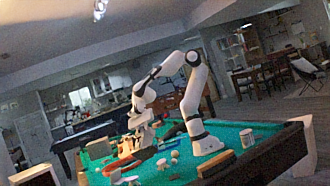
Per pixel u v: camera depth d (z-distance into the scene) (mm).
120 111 8320
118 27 4543
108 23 4026
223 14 5107
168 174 1698
